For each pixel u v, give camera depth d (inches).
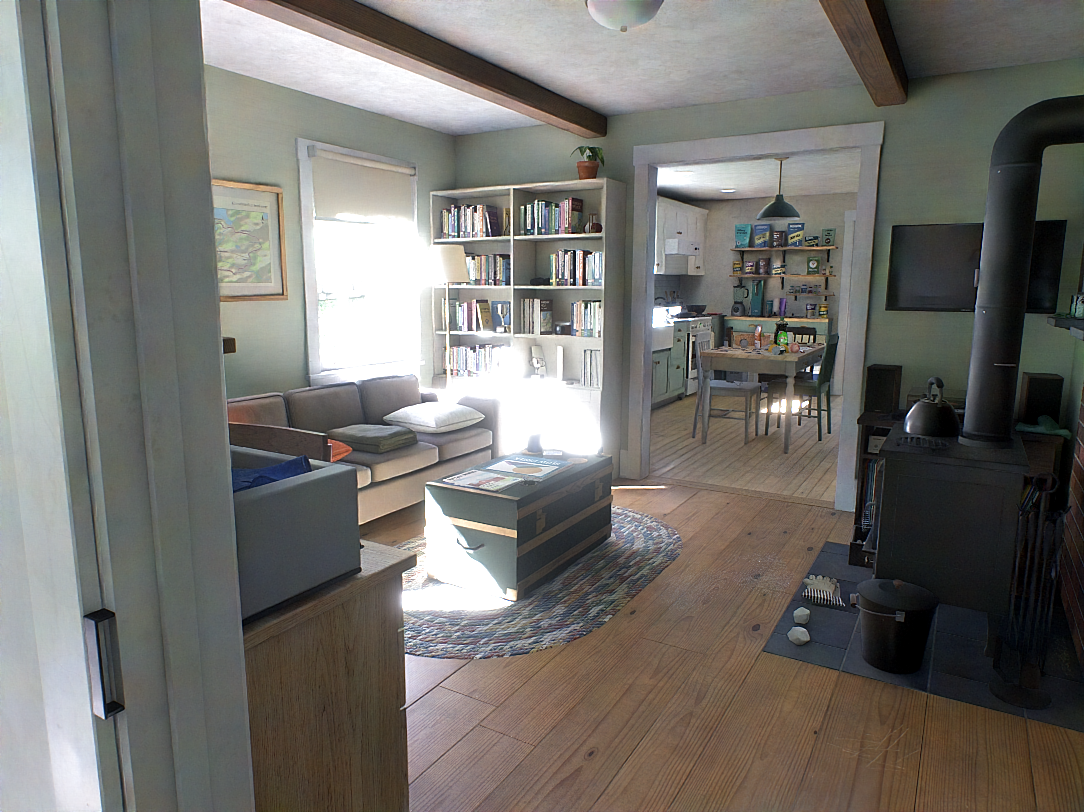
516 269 187.09
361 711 52.95
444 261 182.18
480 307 196.80
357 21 106.65
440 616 109.74
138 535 25.17
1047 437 125.30
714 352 223.92
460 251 184.18
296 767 47.95
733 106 163.33
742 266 350.55
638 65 137.49
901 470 100.62
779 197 234.07
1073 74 131.76
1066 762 76.53
